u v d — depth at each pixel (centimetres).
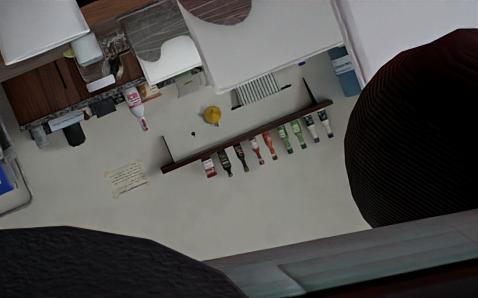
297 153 685.9
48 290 5.8
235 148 670.2
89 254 6.0
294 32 63.8
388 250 6.3
